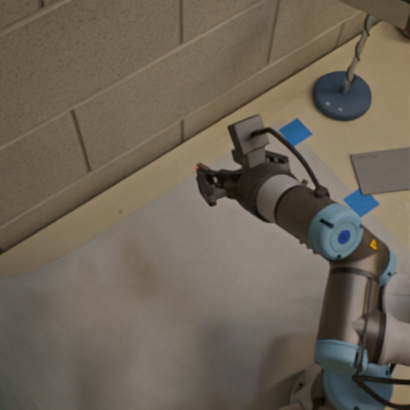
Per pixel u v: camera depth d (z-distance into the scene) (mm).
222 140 1247
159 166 1220
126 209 1179
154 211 1177
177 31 984
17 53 806
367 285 762
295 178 842
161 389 1036
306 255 1143
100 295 1104
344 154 1237
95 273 1123
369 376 772
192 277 1122
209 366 1055
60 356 1010
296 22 1188
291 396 1021
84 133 1036
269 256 1142
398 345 732
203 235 1157
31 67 841
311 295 1111
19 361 910
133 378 1039
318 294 1112
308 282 1121
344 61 1335
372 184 1204
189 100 1164
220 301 1104
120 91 1008
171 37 981
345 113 1259
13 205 1071
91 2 818
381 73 1323
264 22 1118
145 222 1167
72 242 1149
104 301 1099
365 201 1192
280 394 1038
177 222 1168
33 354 970
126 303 1100
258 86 1294
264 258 1140
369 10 1033
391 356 735
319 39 1302
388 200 1195
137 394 1025
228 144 1243
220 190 881
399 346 732
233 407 1028
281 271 1129
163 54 1009
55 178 1086
